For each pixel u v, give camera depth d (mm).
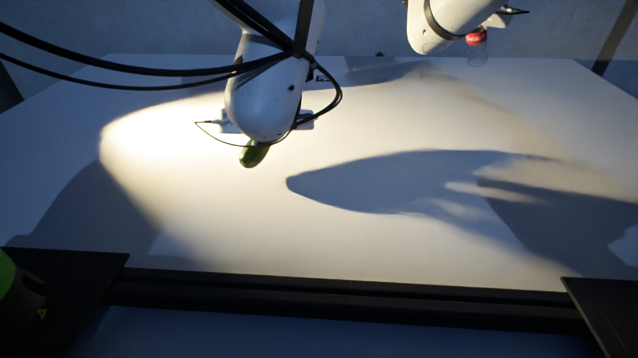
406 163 739
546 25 1305
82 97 1045
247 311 453
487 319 420
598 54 1358
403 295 443
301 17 415
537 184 675
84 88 1102
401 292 440
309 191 667
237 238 570
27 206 642
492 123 878
